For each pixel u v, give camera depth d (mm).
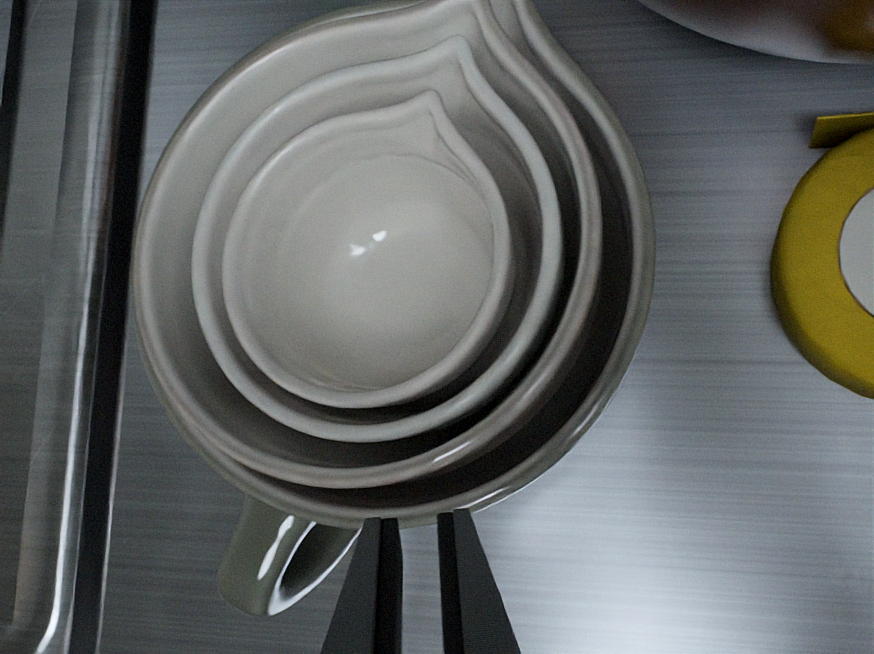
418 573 305
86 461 335
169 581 322
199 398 239
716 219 301
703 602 286
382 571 119
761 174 300
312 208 260
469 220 258
